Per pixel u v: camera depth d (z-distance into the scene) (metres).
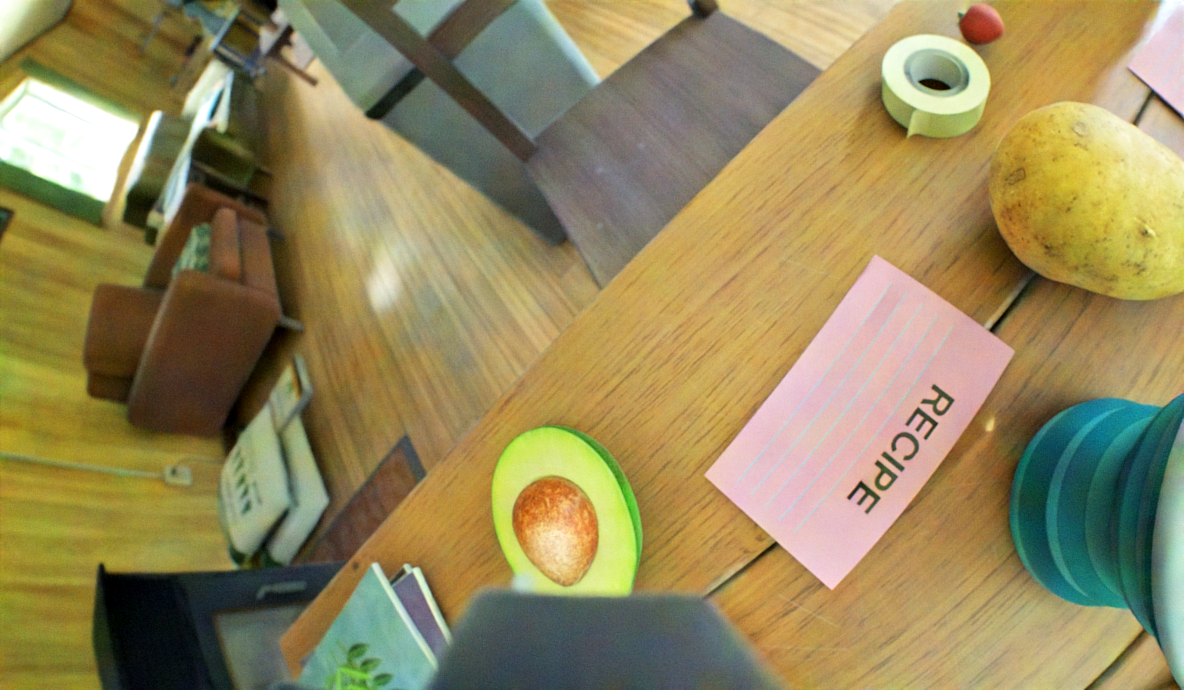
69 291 1.435
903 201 0.193
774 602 0.180
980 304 0.169
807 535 0.180
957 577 0.149
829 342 0.194
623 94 0.659
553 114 0.852
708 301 0.226
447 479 0.273
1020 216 0.129
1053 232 0.119
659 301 0.238
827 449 0.185
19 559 0.693
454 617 0.249
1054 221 0.116
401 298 1.482
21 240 1.240
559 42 0.717
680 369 0.225
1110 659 0.105
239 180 2.255
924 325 0.177
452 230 1.442
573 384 0.249
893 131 0.201
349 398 1.502
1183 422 0.054
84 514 1.019
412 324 1.425
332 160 2.031
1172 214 0.088
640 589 0.207
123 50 2.836
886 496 0.169
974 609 0.142
